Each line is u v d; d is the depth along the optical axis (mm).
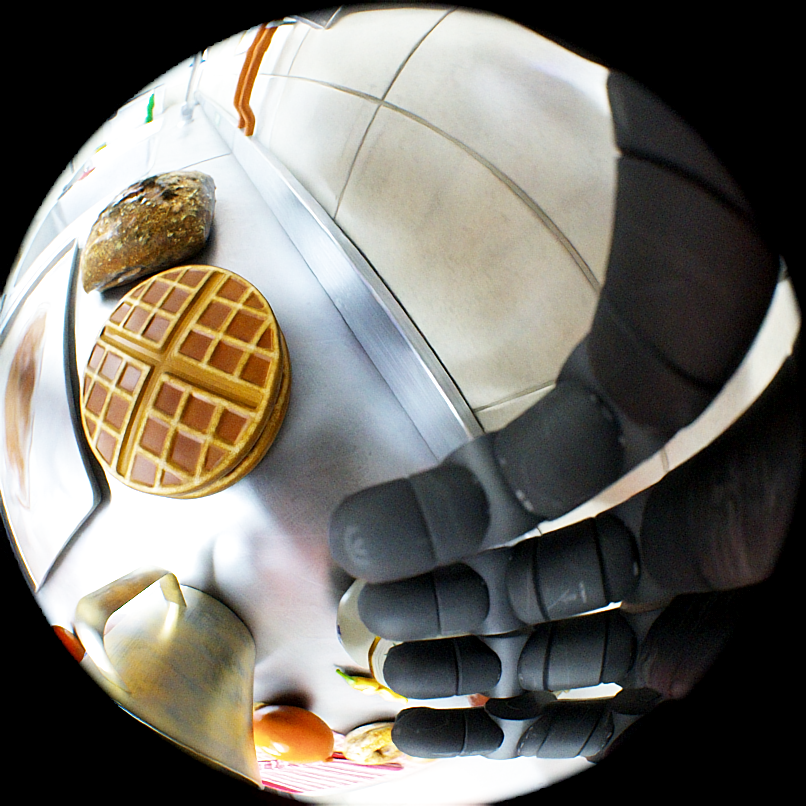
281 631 134
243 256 194
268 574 146
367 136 101
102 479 101
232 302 146
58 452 73
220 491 141
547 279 94
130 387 106
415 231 132
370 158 114
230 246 190
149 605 68
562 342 105
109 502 100
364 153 113
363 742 82
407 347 171
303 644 136
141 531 110
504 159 69
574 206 63
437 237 124
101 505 95
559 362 111
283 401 167
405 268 156
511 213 86
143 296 116
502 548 64
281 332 177
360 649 105
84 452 92
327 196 166
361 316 195
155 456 106
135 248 103
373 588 56
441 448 206
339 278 189
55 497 59
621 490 107
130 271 120
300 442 182
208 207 146
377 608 51
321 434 190
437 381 169
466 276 126
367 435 204
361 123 95
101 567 74
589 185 52
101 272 90
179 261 159
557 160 53
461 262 123
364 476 195
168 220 113
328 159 136
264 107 122
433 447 215
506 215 89
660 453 81
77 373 99
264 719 63
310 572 159
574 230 70
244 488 157
